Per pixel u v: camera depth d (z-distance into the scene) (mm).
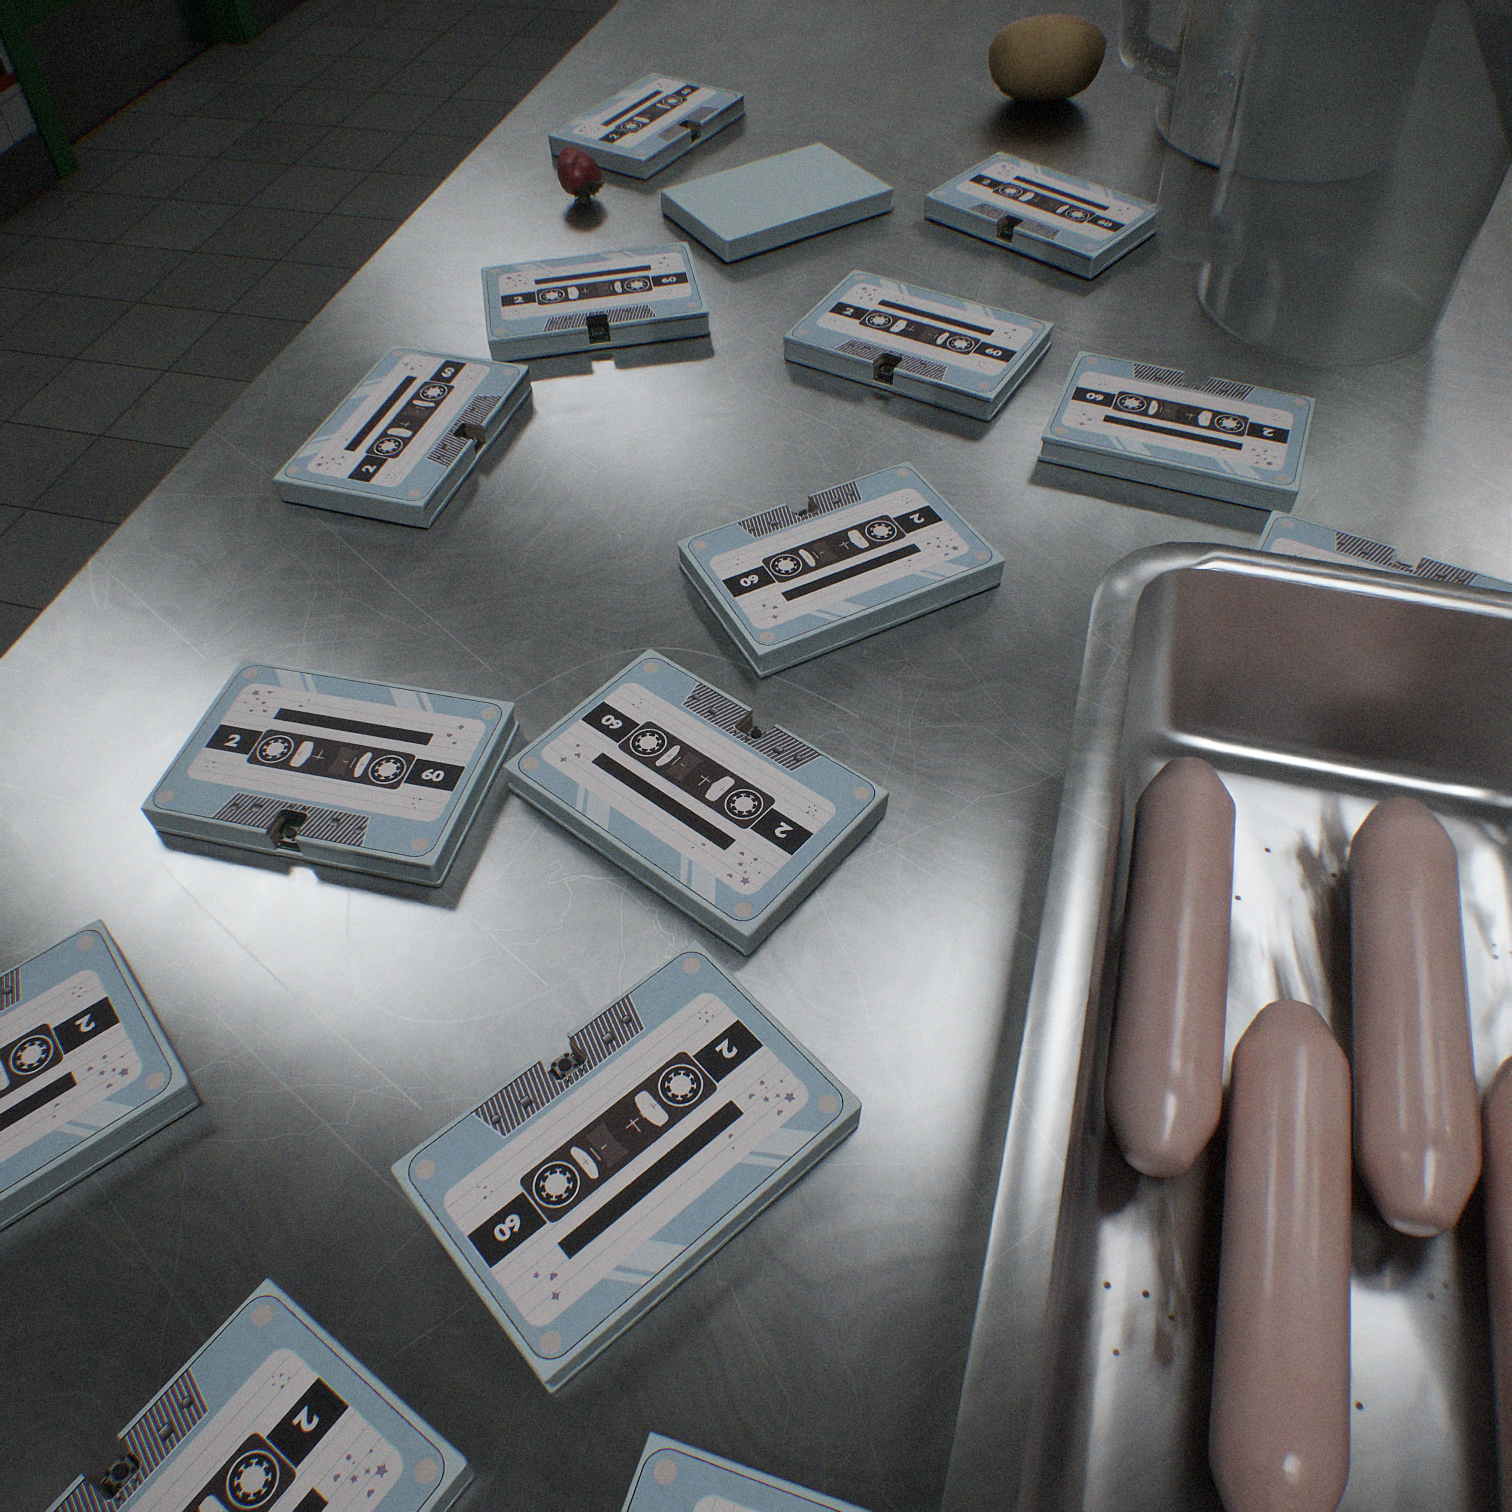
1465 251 644
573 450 546
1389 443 537
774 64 817
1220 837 365
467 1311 314
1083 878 317
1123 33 671
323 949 385
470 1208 319
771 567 475
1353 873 369
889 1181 334
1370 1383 296
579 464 539
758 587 468
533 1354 296
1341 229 661
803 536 486
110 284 2454
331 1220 330
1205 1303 310
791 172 686
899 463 534
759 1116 334
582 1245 312
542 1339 298
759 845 391
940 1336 308
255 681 443
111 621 483
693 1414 298
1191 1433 291
